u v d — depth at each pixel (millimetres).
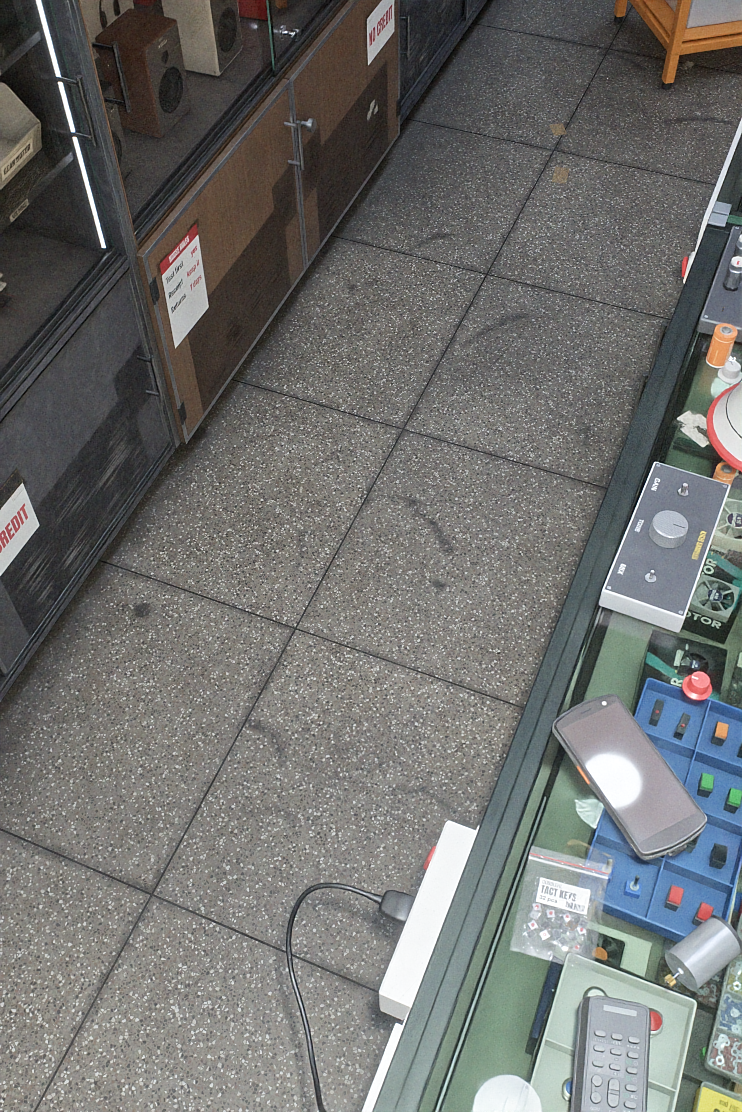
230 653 2220
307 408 2622
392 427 2579
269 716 2133
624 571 1119
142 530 2414
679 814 976
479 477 2481
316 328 2789
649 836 965
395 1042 899
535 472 2485
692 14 3283
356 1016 1800
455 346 2737
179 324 2259
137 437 2290
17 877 1954
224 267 2373
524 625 2243
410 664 2195
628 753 1012
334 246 2981
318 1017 1801
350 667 2194
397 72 2991
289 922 1022
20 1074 1760
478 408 2608
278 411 2619
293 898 1919
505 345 2734
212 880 1942
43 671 2206
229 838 1987
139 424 2281
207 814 2016
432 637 2231
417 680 2172
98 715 2144
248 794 2037
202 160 2205
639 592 1103
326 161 2719
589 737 1023
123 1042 1785
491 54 3540
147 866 1960
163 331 2205
